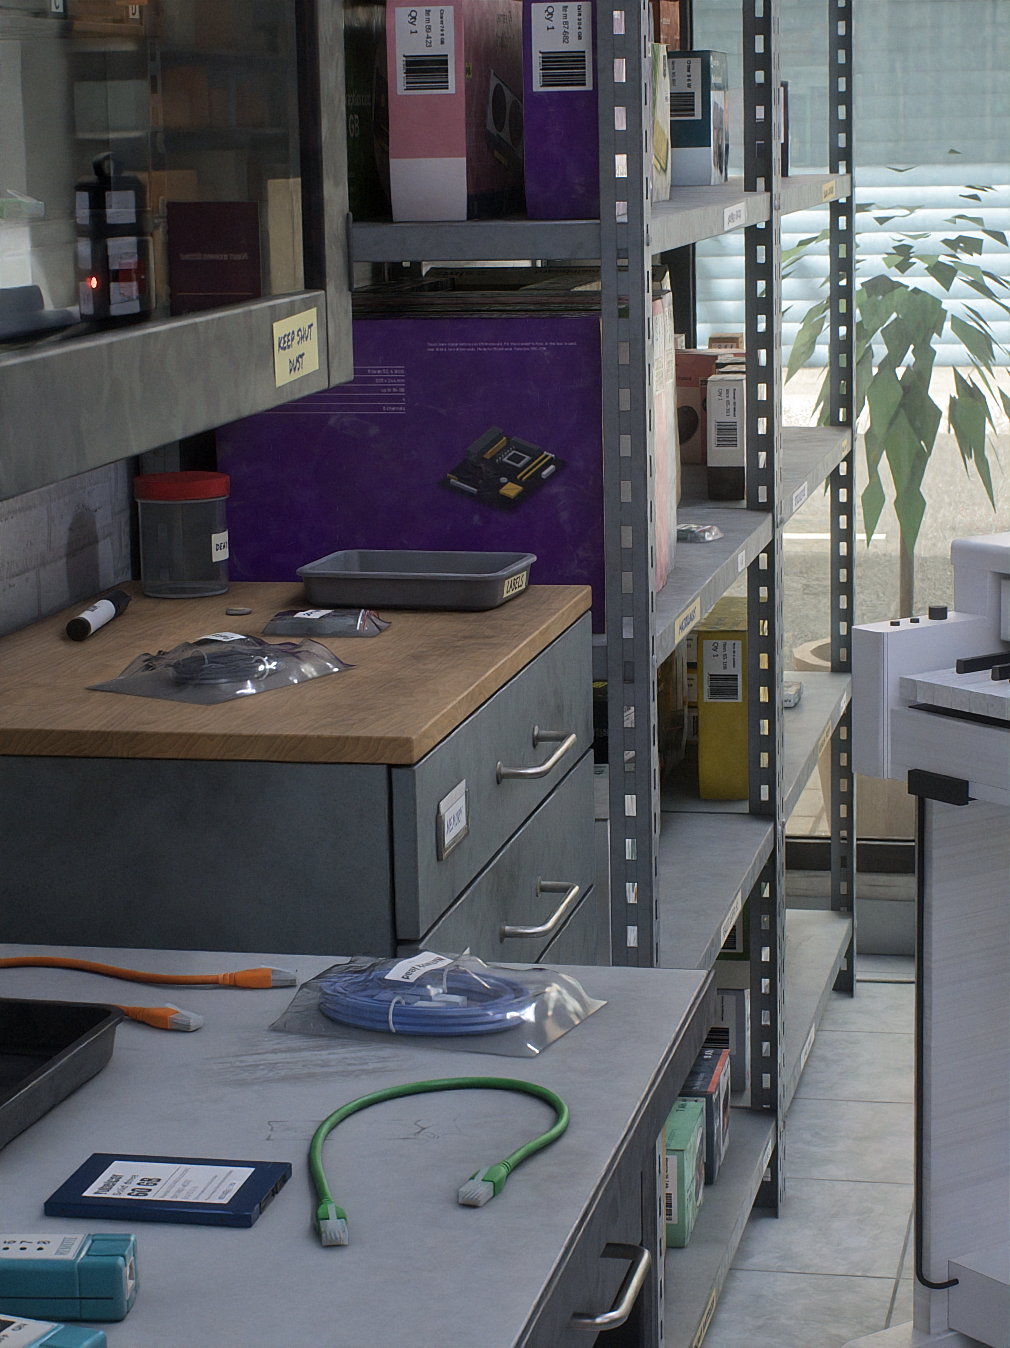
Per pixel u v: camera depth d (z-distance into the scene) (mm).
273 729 1913
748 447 3382
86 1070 1590
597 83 2519
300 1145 1496
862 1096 3929
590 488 2569
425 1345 1248
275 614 2360
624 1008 1714
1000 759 2738
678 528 3149
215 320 1330
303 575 2377
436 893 1948
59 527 2437
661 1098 1593
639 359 2484
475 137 2586
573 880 2414
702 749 3524
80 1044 1568
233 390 1358
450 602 2353
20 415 1103
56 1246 1292
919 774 2814
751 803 3455
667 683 3648
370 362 2590
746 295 3352
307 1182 1444
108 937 1947
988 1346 3055
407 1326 1268
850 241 4208
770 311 3350
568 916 2414
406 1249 1355
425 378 2582
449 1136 1505
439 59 2542
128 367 1218
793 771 3675
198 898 1929
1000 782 2742
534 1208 1403
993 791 2751
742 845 3310
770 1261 3371
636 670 2532
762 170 3324
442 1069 1611
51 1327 1205
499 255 2496
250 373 1383
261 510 2635
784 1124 3543
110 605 2332
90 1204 1400
